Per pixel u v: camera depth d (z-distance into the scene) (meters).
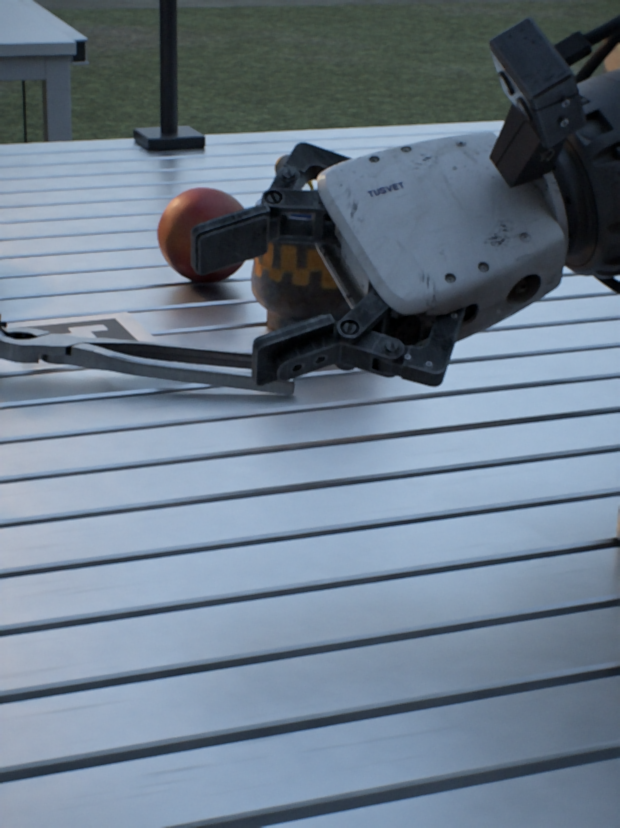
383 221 0.816
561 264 0.828
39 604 0.729
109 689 0.661
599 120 0.832
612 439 0.935
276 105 6.782
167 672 0.680
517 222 0.818
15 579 0.752
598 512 0.837
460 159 0.839
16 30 3.000
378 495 0.852
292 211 0.833
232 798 0.591
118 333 1.099
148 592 0.742
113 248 1.309
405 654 0.693
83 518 0.827
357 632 0.711
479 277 0.802
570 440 0.932
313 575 0.762
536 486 0.868
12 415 0.950
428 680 0.673
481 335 1.113
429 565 0.776
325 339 0.792
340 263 0.859
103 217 1.411
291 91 7.117
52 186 1.510
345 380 1.020
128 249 1.312
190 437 0.924
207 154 1.660
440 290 0.796
